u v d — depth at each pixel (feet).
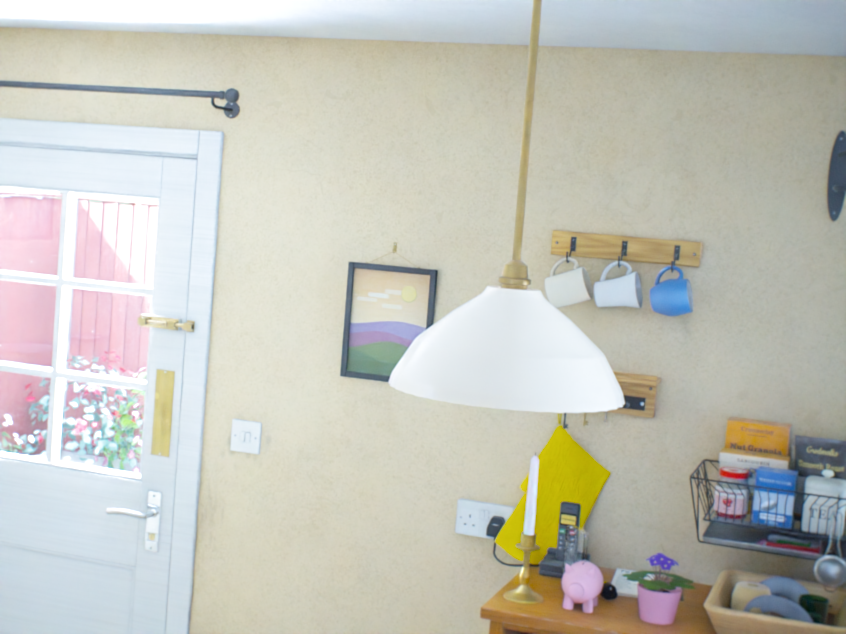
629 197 10.953
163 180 12.425
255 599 12.211
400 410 11.682
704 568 10.832
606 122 11.000
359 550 11.850
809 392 10.518
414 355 5.703
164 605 12.549
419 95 11.541
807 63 10.453
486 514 11.345
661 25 9.448
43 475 12.963
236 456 12.235
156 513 12.518
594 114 11.031
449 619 11.583
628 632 9.404
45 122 12.764
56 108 12.780
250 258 12.131
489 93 11.329
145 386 12.575
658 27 9.561
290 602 12.092
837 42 9.635
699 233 10.771
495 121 11.318
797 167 10.501
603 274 10.817
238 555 12.257
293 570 12.073
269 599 12.163
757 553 10.687
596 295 10.763
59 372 12.892
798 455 10.189
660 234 10.876
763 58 10.564
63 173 12.791
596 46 10.952
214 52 12.195
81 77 12.677
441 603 11.604
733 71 10.645
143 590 12.621
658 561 9.677
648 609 9.652
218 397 12.280
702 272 10.771
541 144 11.189
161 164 12.429
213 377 12.292
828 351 10.461
